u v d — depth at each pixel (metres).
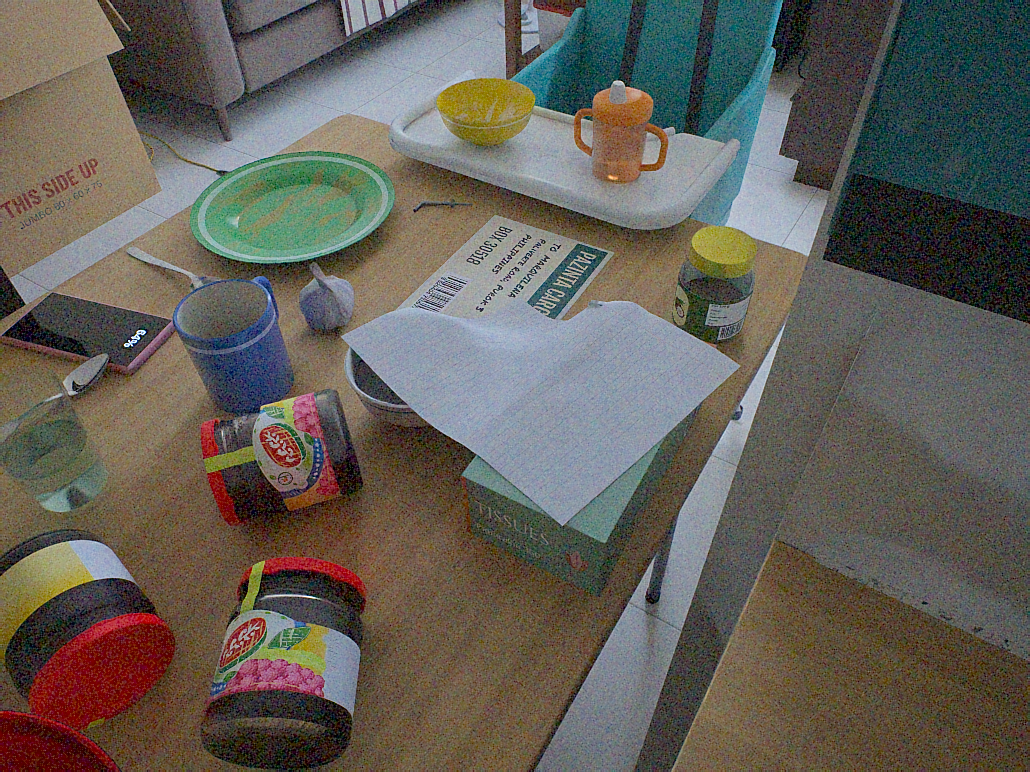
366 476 0.619
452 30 3.181
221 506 0.535
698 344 0.615
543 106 1.183
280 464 0.538
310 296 0.721
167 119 2.652
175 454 0.638
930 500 0.355
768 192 2.262
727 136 1.017
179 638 0.523
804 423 0.443
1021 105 0.206
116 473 0.625
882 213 0.255
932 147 0.228
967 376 0.304
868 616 0.400
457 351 0.634
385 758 0.466
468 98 0.967
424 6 3.381
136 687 0.485
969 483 0.337
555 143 0.937
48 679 0.424
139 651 0.469
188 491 0.611
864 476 0.368
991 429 0.313
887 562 0.398
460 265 0.814
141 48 2.368
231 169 2.404
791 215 2.174
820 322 0.392
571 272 0.803
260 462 0.535
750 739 0.357
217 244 0.819
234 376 0.630
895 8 0.284
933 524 0.364
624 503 0.507
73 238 2.132
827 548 0.417
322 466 0.547
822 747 0.354
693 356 0.605
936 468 0.341
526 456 0.535
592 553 0.502
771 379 0.435
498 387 0.596
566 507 0.505
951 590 0.386
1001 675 0.377
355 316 0.761
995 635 0.388
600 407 0.568
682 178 0.875
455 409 0.585
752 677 0.378
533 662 0.507
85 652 0.434
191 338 0.600
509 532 0.544
